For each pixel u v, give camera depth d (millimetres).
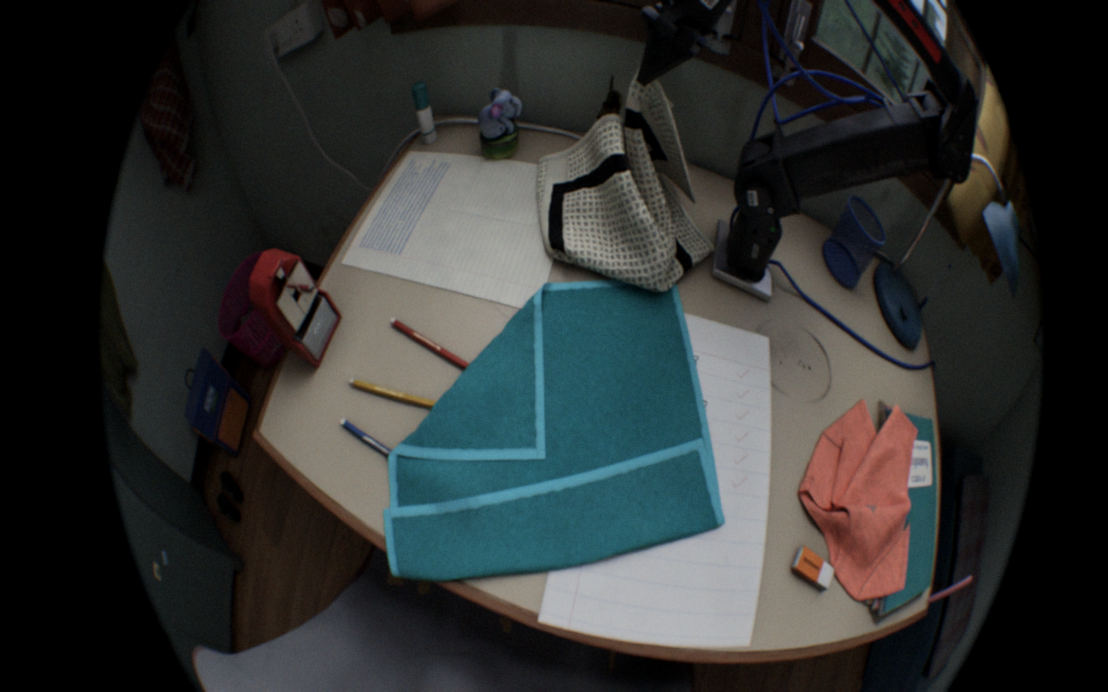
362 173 761
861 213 408
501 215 458
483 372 355
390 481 308
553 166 461
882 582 236
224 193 847
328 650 267
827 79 322
